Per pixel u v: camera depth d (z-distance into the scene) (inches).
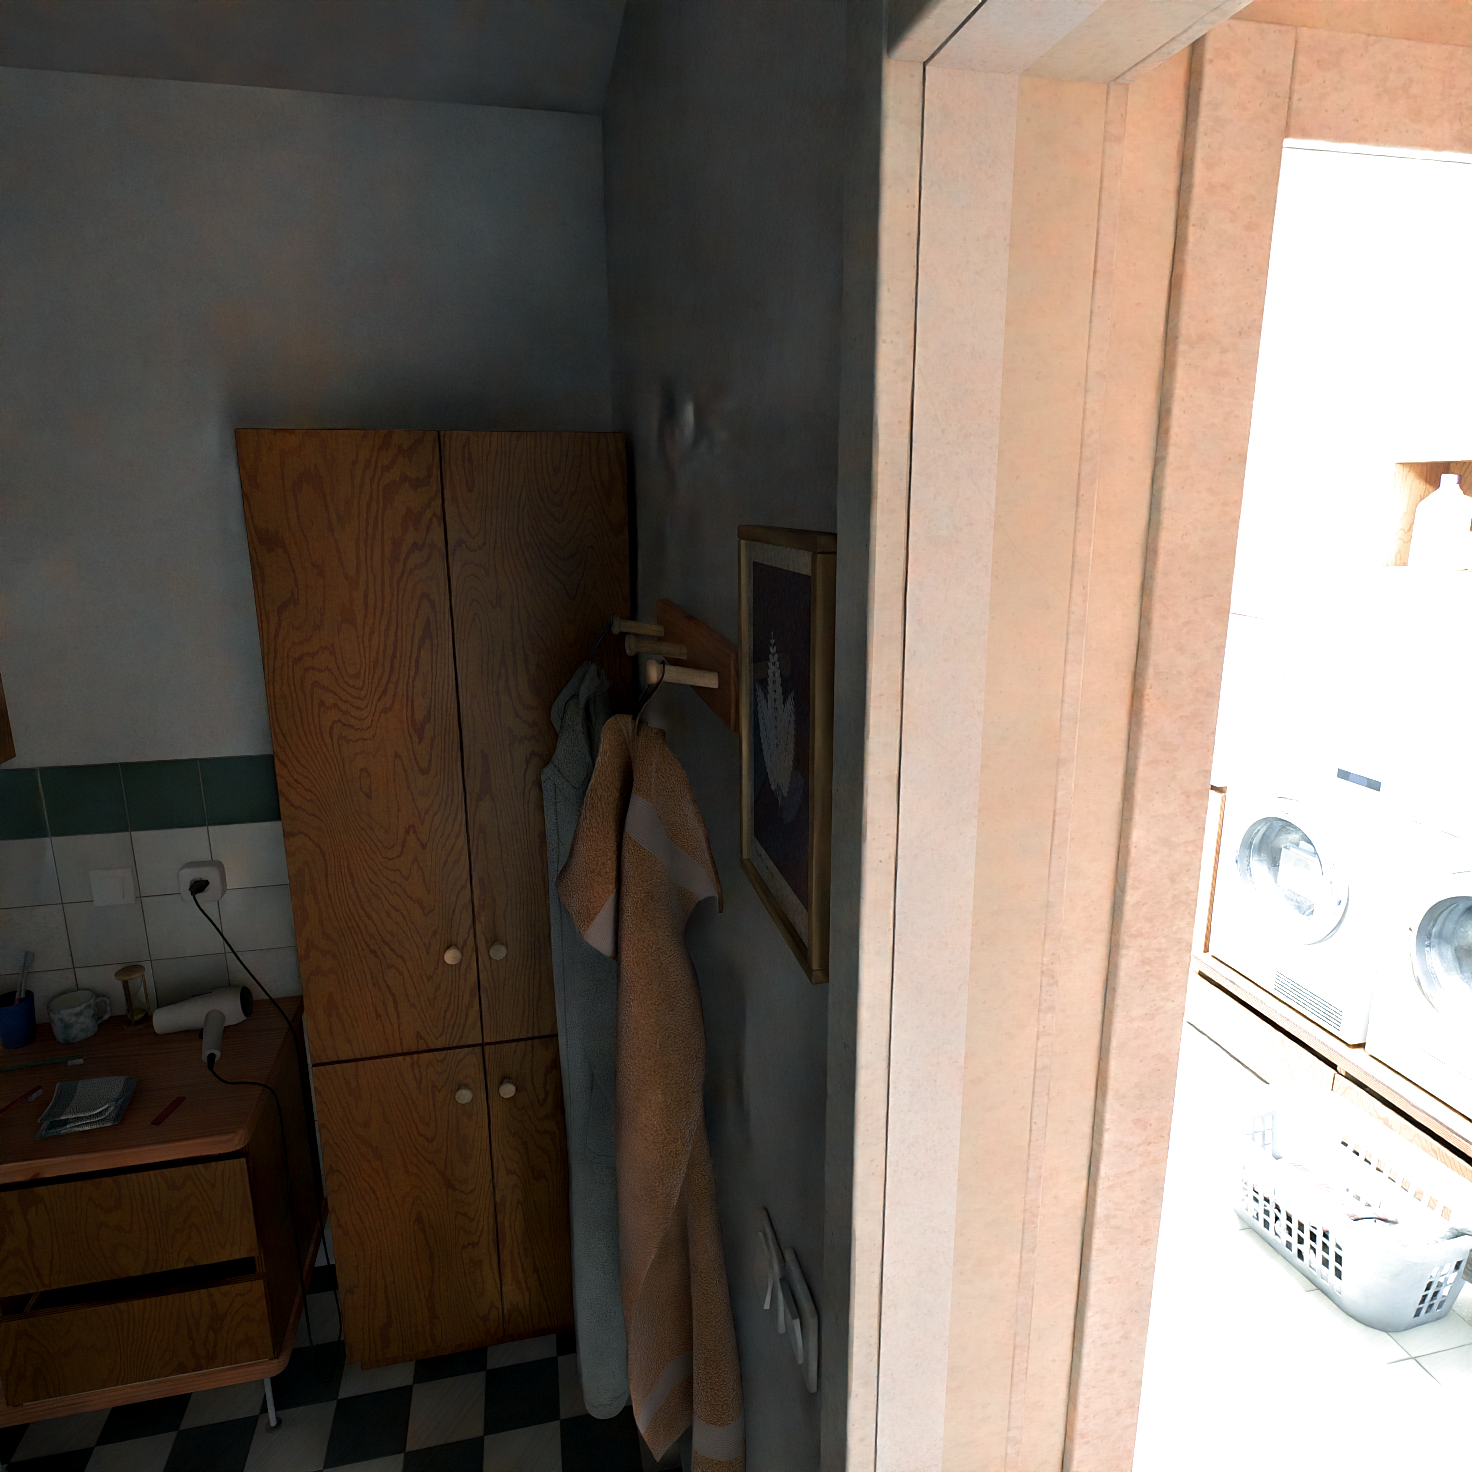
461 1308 78.76
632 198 60.60
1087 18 16.58
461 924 71.45
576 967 53.19
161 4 58.38
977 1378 26.28
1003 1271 25.62
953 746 21.77
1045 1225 28.70
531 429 79.56
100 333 71.34
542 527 66.37
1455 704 105.58
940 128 18.69
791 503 29.10
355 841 68.33
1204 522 23.96
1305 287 139.18
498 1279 78.92
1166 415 23.29
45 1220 66.25
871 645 20.81
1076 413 20.64
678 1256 45.71
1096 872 26.26
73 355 71.28
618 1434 75.48
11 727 75.90
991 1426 26.80
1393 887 103.36
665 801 38.24
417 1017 72.31
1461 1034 94.59
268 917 83.38
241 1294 70.73
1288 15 22.12
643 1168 39.72
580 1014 53.32
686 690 50.48
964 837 22.37
